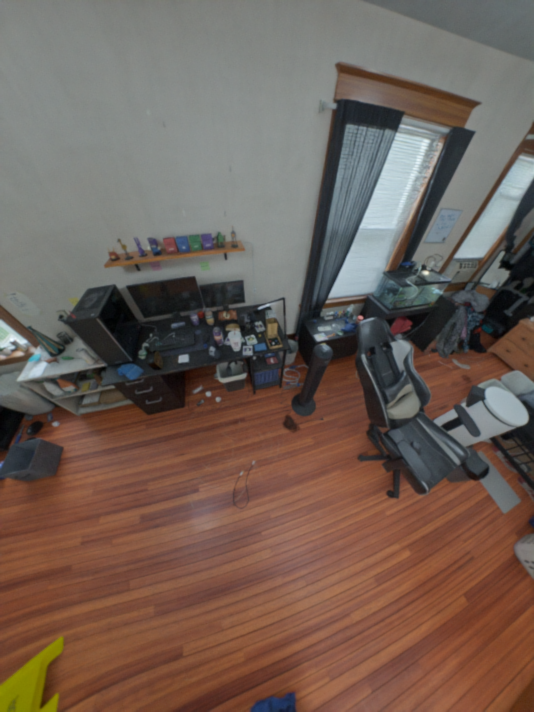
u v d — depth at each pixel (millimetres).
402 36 834
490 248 2313
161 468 1603
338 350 2247
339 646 950
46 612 982
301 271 1857
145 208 1163
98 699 809
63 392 1609
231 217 1349
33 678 782
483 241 2190
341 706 811
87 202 1044
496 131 1264
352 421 1930
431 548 1251
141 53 704
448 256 2210
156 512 1392
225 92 869
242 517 1398
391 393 1344
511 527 1296
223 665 897
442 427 1404
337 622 1021
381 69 913
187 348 1540
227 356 1497
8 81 664
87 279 1365
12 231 1011
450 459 1265
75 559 1161
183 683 849
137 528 1316
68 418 1853
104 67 704
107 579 1111
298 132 1072
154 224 1245
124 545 1243
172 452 1695
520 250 2184
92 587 1077
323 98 970
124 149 928
